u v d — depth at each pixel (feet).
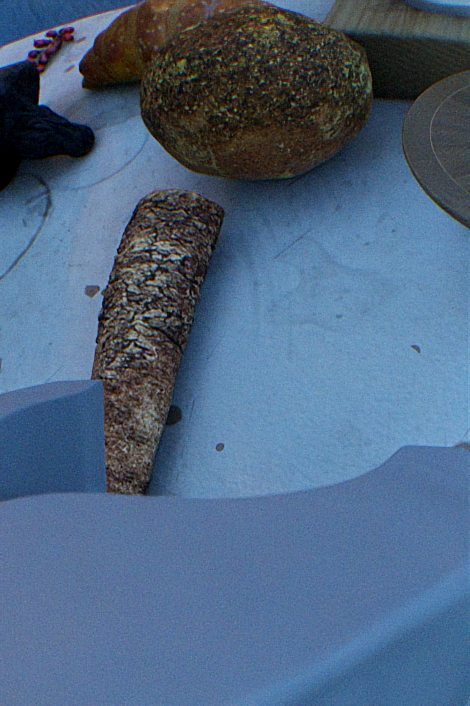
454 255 0.637
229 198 0.726
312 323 0.703
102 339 0.686
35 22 1.271
